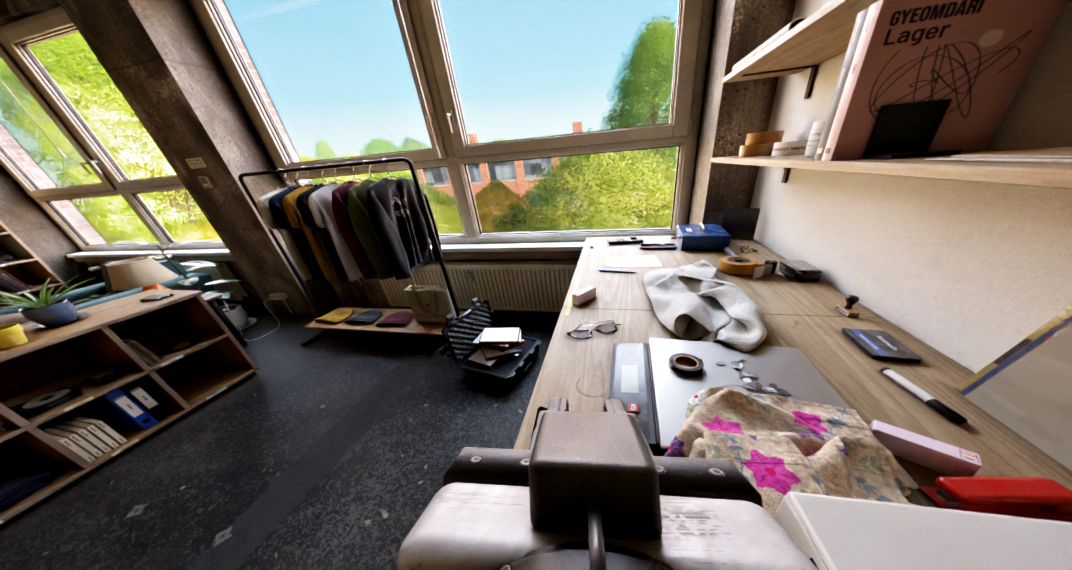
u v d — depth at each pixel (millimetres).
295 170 1793
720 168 1485
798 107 1137
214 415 1678
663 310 834
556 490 78
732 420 453
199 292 1699
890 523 255
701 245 1360
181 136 2057
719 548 72
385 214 1615
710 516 82
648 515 74
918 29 493
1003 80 502
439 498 91
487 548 74
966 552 234
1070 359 423
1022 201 511
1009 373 476
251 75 2111
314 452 1396
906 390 544
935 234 650
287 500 1195
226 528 1116
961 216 601
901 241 727
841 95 577
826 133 615
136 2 1704
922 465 420
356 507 1149
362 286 2800
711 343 660
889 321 746
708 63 1526
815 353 657
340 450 1395
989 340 556
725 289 822
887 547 240
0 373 1368
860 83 539
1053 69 475
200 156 2108
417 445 1388
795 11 1157
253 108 2163
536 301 2309
